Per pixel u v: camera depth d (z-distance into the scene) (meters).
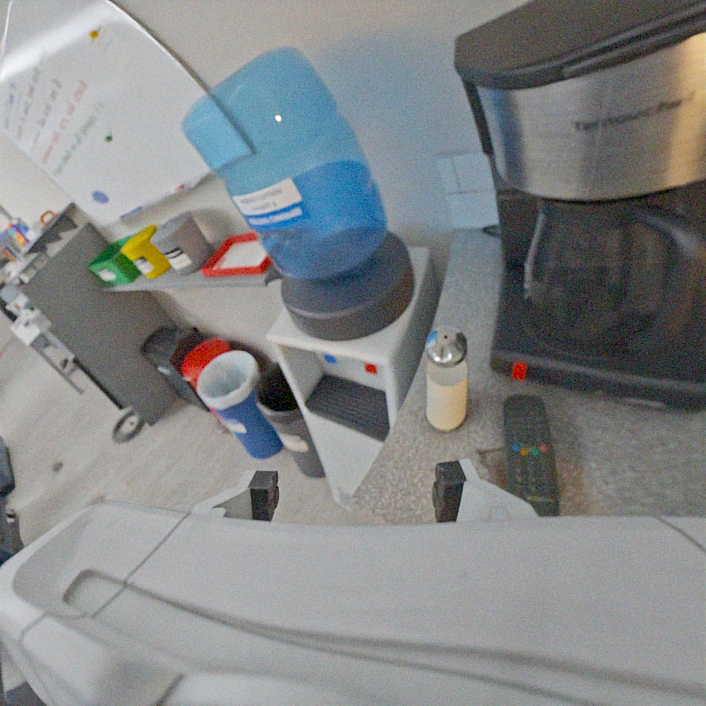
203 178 0.845
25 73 0.953
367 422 0.479
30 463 2.986
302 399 0.664
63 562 0.094
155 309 1.914
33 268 3.778
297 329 0.550
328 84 0.319
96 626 0.064
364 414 0.514
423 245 0.364
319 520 0.863
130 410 2.397
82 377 3.532
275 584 0.055
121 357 1.933
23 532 2.249
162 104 0.699
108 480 2.016
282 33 0.301
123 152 1.013
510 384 0.125
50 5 0.582
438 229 0.306
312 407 0.629
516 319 0.118
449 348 0.163
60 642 0.053
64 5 0.559
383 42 0.166
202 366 1.418
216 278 0.869
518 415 0.101
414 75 0.163
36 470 2.807
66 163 1.364
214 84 0.535
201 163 0.787
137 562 0.085
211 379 1.300
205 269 0.897
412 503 0.195
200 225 1.046
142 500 1.673
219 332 1.567
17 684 1.197
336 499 0.820
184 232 0.937
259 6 0.282
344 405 0.556
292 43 0.305
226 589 0.061
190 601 0.062
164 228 1.029
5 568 0.092
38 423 3.525
